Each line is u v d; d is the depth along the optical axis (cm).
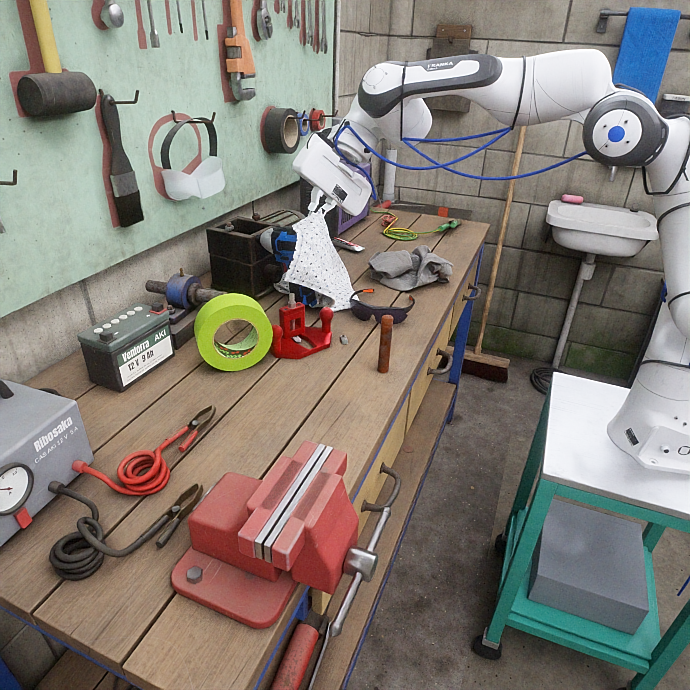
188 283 98.5
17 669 97.2
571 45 189.8
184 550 57.9
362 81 90.1
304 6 136.5
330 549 48.7
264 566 52.0
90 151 83.9
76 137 80.7
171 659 47.3
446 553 156.9
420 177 236.6
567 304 237.9
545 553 119.8
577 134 203.3
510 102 83.3
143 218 95.0
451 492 178.9
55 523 60.4
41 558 56.1
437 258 121.2
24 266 77.4
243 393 84.6
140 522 61.1
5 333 80.8
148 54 90.4
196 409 80.5
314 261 100.6
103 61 81.9
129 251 97.6
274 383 87.3
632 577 114.4
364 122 100.1
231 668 46.8
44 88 67.8
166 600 52.6
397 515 144.5
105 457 70.5
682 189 76.6
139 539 57.1
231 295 86.8
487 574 150.6
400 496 150.7
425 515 169.7
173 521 59.1
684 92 182.8
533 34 192.8
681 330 80.4
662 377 90.8
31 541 58.0
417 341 101.1
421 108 94.3
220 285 117.4
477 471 188.2
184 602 52.4
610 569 116.2
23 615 51.7
